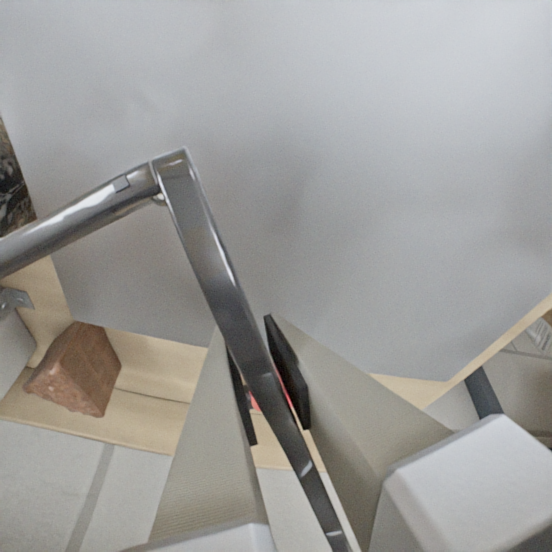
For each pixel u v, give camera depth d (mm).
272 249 127
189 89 82
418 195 106
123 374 315
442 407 470
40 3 66
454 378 302
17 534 228
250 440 56
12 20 68
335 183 105
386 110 85
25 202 123
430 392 325
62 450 287
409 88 79
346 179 103
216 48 74
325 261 131
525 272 129
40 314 244
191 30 70
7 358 233
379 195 107
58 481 265
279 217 116
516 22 65
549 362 658
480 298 144
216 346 67
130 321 167
